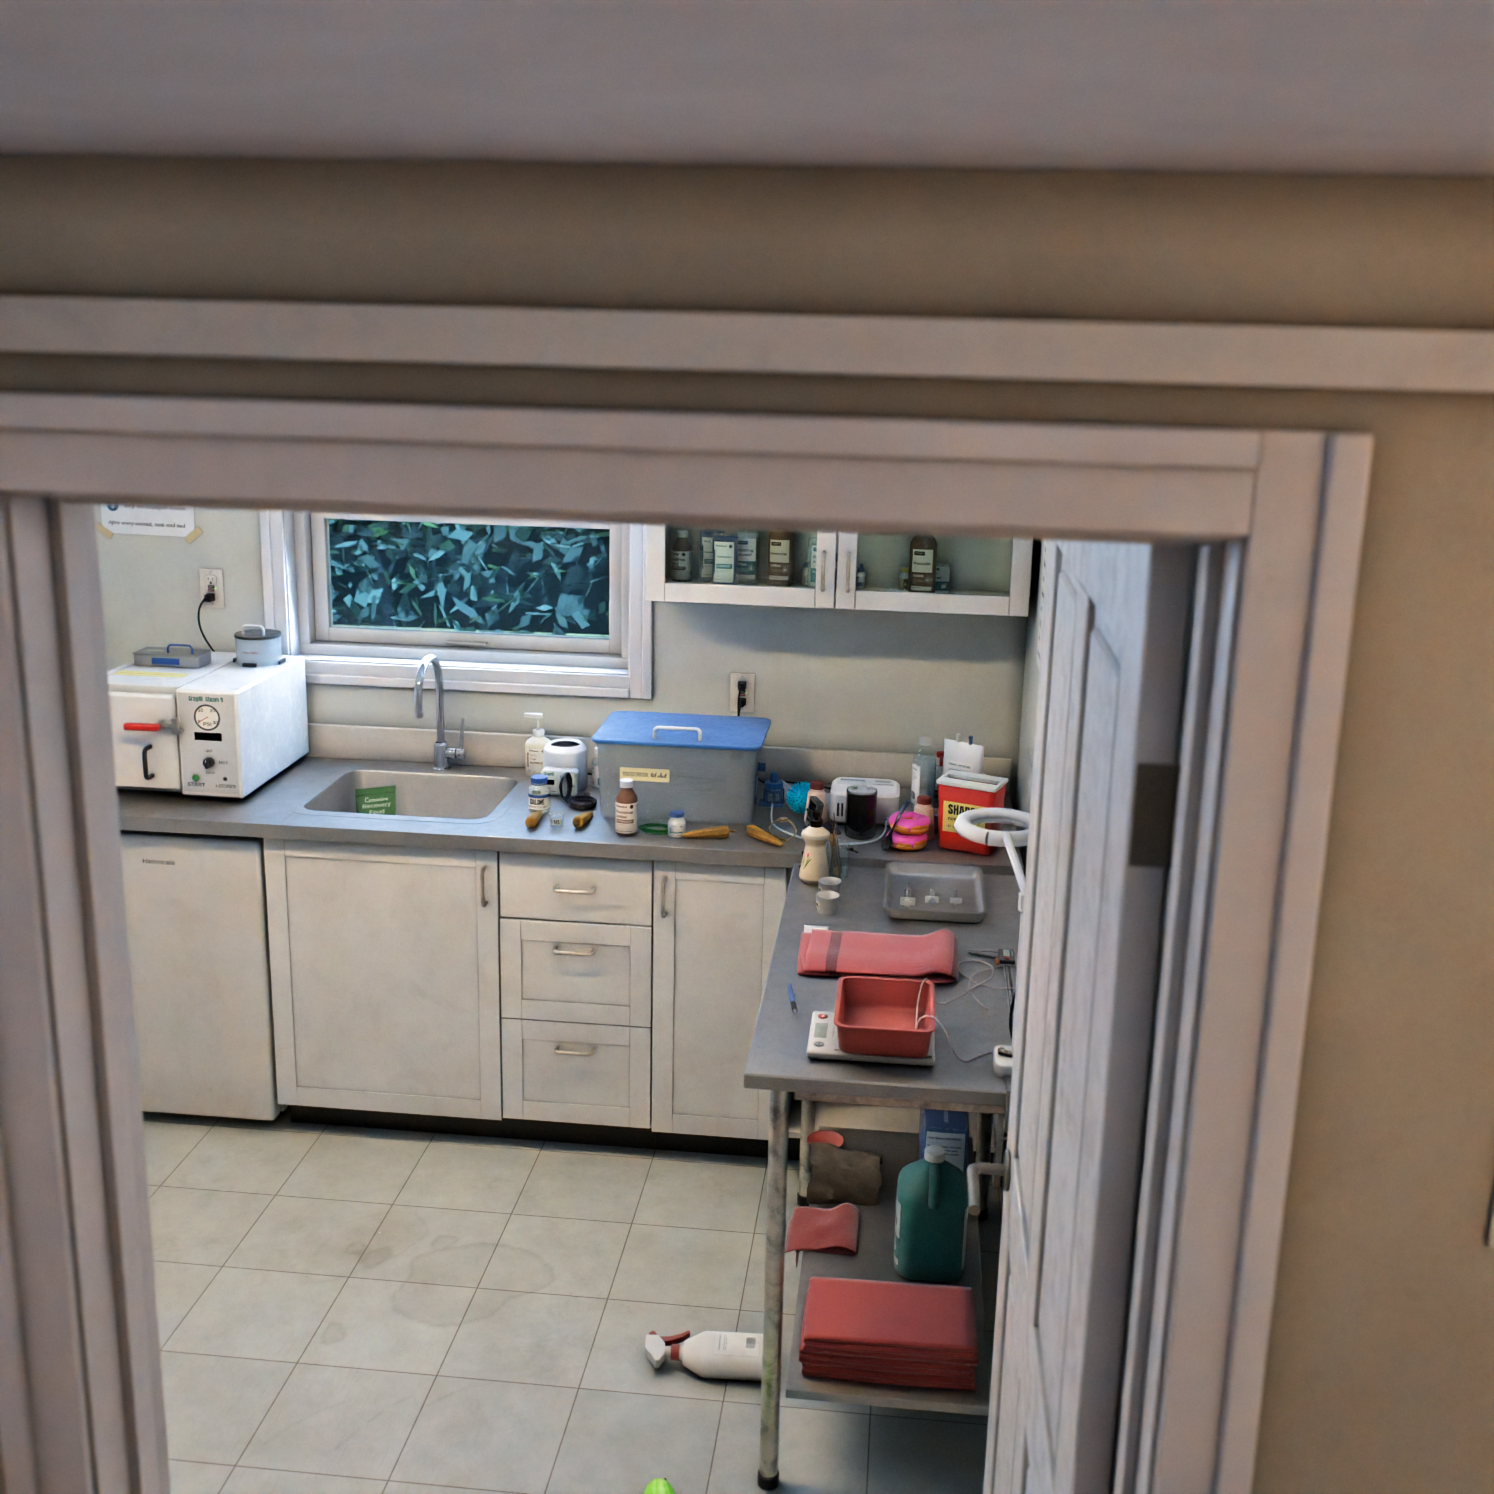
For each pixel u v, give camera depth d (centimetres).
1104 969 137.7
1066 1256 157.9
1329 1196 120.0
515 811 407.0
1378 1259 120.8
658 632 436.6
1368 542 108.2
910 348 105.9
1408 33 54.6
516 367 111.4
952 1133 345.6
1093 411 108.0
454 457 112.3
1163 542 114.6
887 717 435.6
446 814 439.5
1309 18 52.5
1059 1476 152.7
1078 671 169.9
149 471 114.8
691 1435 308.4
